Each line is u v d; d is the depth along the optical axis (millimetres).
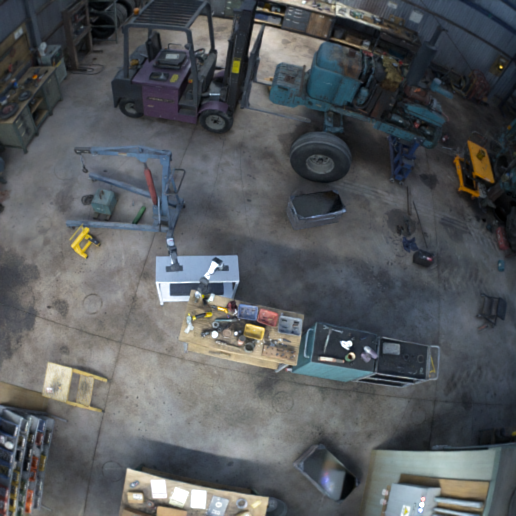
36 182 5473
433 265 5828
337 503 3861
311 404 4688
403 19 7420
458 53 7835
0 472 2653
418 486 2970
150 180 4555
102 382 4439
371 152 6659
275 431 4490
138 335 4761
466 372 5123
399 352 4200
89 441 4095
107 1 6081
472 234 6270
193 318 3947
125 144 5979
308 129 6652
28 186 5424
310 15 7593
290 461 4344
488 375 5144
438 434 4667
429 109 5027
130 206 5505
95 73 6687
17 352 4381
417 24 7497
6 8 4002
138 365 4604
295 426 4544
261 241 5551
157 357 4683
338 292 5387
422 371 4176
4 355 4325
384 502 3523
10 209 5214
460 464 2621
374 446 4526
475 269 5949
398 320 5334
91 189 5542
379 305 5391
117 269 5082
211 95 6064
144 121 6242
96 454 4040
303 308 5218
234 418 4498
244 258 5405
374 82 4938
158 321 4875
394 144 6286
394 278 5613
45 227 5178
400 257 5787
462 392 4977
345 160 5468
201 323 4069
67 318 4698
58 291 4825
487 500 2018
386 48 8452
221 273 4328
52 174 5570
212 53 5634
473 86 8661
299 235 5679
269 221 5707
